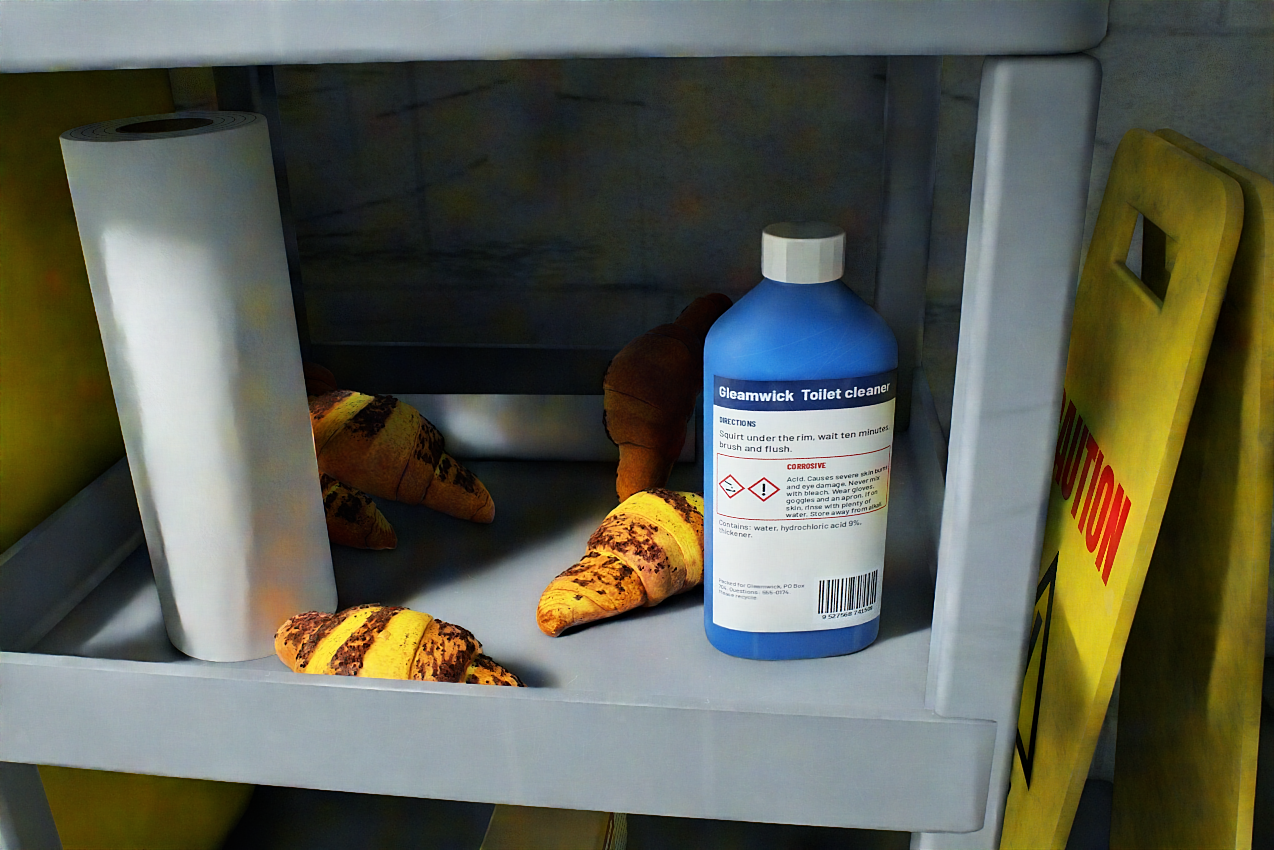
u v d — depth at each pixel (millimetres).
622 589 625
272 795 1032
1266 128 822
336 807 1016
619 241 919
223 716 517
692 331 779
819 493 558
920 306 830
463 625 639
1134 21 805
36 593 638
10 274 634
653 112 875
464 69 880
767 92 858
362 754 515
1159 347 563
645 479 736
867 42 368
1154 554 732
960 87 839
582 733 494
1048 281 393
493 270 943
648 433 737
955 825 489
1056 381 407
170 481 568
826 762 484
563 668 599
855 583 582
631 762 497
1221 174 522
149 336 536
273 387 572
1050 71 366
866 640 602
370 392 948
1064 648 647
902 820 492
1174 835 729
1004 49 364
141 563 711
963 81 837
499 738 501
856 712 475
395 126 905
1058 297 395
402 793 523
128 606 664
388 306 967
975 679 461
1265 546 550
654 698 487
